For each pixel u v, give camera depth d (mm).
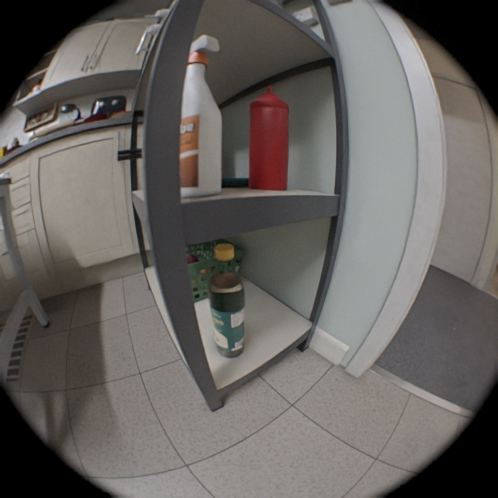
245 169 628
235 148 643
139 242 754
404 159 225
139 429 219
